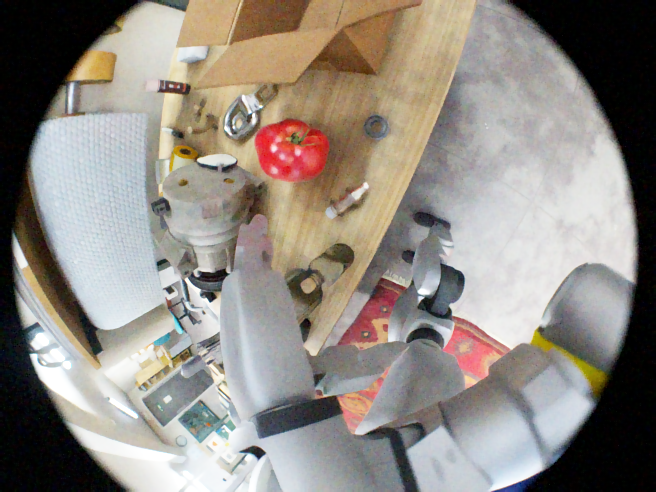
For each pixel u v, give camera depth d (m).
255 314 0.092
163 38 0.238
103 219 0.237
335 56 0.166
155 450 1.580
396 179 0.234
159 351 3.816
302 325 0.376
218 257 0.285
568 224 0.635
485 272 0.962
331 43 0.136
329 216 0.273
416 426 0.075
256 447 0.081
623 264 0.440
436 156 0.899
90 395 1.317
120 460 0.849
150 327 0.468
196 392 4.256
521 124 0.621
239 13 0.130
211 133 0.348
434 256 0.502
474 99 0.694
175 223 0.221
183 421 3.395
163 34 0.230
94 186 0.200
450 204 0.950
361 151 0.241
